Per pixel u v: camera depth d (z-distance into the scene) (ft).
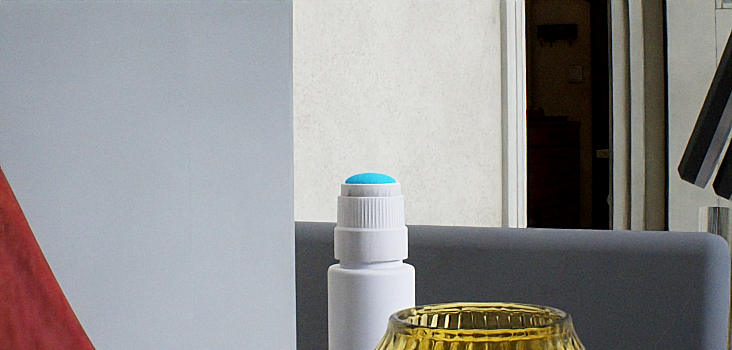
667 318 2.416
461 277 2.633
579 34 20.094
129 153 0.654
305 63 4.228
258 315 0.762
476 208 5.513
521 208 5.853
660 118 8.387
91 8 0.635
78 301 0.633
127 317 0.654
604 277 2.487
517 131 5.803
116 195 0.649
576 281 2.514
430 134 5.092
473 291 2.617
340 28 4.436
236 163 0.739
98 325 0.641
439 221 5.175
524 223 5.910
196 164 0.701
